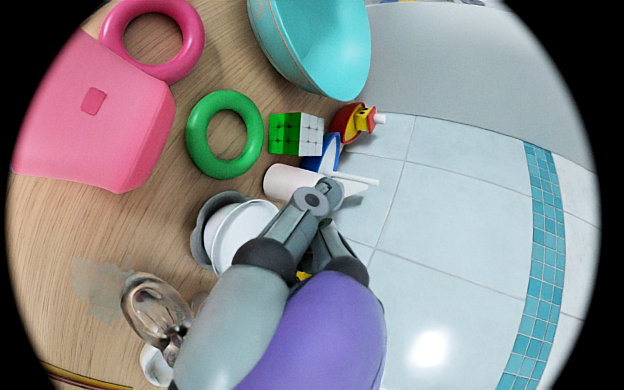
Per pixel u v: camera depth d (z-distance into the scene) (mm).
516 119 233
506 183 254
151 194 154
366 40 243
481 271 229
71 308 94
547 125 179
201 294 226
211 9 118
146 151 82
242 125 216
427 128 380
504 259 216
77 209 96
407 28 226
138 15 69
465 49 197
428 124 383
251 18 127
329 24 233
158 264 175
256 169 257
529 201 219
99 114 53
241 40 164
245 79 193
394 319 261
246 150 218
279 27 118
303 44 234
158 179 156
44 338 61
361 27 229
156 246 170
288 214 77
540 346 124
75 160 53
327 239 86
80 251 103
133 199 140
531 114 195
